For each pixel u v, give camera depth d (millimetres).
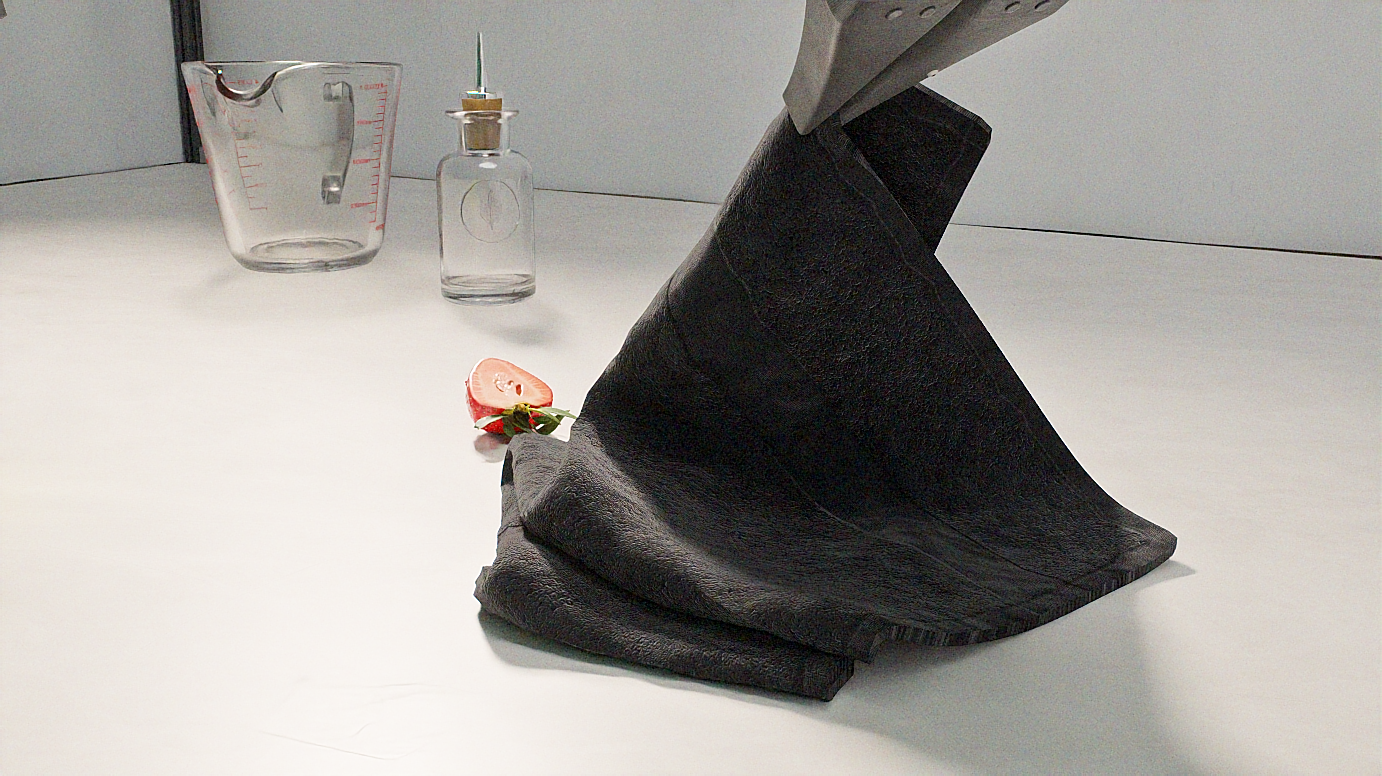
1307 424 650
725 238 472
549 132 1362
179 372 736
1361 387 709
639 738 381
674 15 1276
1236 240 1084
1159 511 544
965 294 917
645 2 1289
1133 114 1101
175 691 407
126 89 1510
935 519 500
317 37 1482
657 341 491
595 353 773
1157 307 881
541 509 454
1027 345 790
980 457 508
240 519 536
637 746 377
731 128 1267
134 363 753
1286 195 1063
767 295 472
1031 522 502
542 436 540
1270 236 1074
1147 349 781
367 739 381
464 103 868
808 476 502
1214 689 408
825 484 502
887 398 496
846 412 498
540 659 426
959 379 497
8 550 507
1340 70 1029
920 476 506
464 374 732
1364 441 626
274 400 687
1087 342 796
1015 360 759
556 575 440
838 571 456
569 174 1362
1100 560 485
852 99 444
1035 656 428
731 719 391
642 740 380
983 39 425
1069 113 1125
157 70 1540
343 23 1463
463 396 693
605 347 786
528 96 1364
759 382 489
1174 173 1092
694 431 502
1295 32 1037
